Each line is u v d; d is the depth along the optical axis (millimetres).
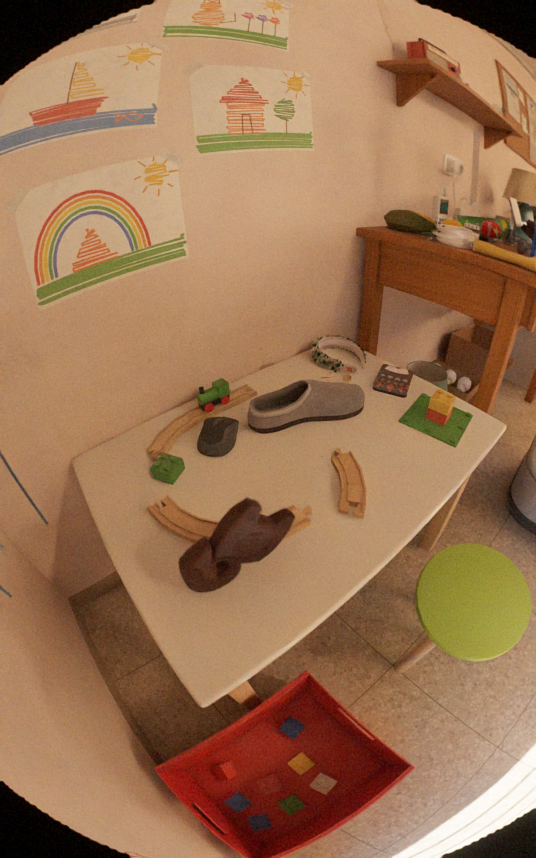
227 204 594
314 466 613
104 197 442
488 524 1040
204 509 545
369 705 656
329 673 729
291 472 603
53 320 497
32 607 523
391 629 809
